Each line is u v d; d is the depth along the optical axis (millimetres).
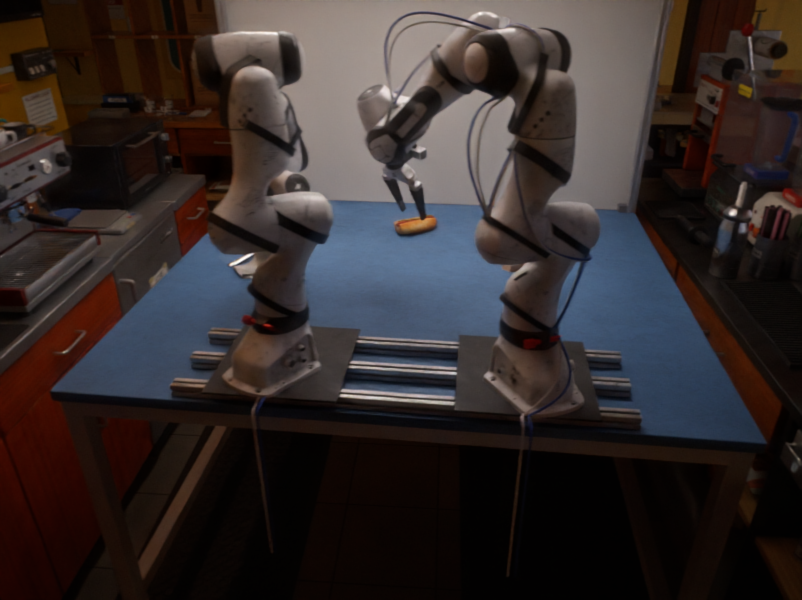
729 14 3820
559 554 2126
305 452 2574
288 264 1321
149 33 3988
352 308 1751
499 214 1193
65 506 1889
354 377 1456
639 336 1609
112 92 4181
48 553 1814
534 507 2302
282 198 1290
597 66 2177
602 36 2132
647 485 2400
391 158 1465
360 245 2130
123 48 5633
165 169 2774
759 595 1711
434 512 2294
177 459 2549
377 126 1455
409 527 2235
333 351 1496
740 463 1298
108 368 1507
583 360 1452
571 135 1137
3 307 1716
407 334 1628
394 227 2267
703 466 2345
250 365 1348
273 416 1383
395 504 2329
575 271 1940
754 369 1586
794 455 1341
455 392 1352
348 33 2228
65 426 1878
